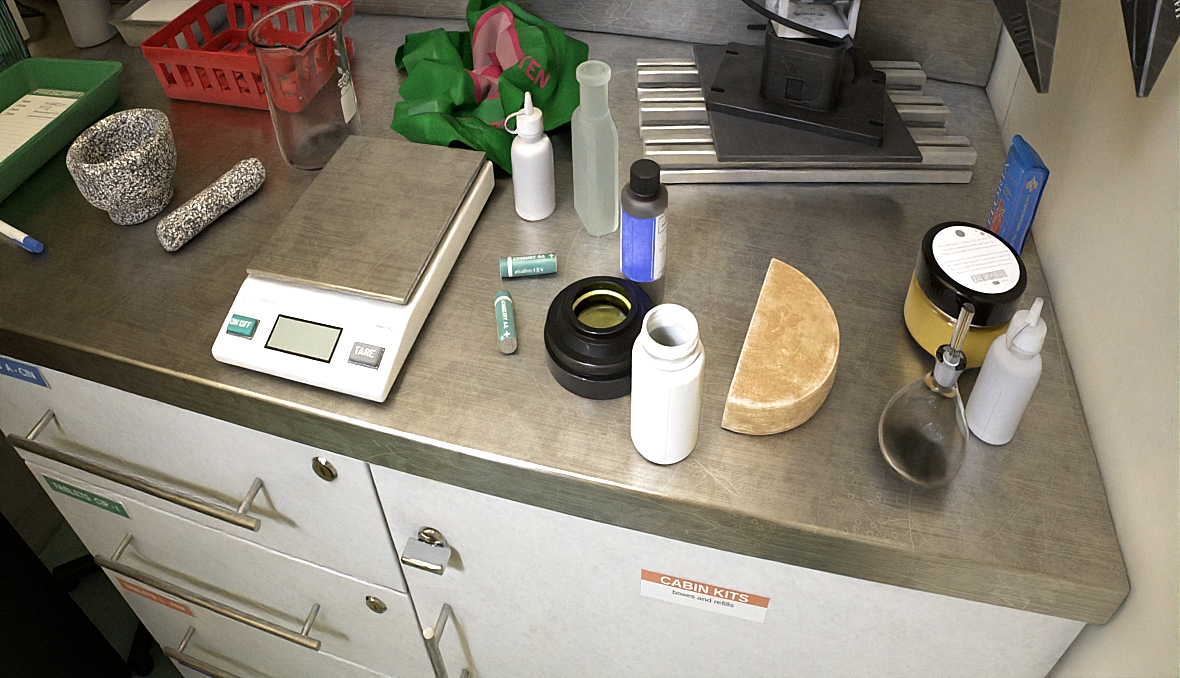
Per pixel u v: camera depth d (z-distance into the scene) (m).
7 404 0.706
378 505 0.598
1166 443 0.405
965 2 0.786
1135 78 0.282
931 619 0.495
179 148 0.778
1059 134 0.614
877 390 0.528
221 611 0.742
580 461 0.493
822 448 0.495
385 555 0.644
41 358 0.603
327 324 0.545
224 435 0.604
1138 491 0.428
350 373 0.524
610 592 0.577
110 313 0.599
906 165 0.695
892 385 0.531
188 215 0.650
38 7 1.105
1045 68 0.275
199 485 0.674
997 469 0.478
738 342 0.563
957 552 0.438
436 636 0.642
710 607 0.553
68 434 0.702
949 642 0.506
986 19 0.790
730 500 0.470
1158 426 0.415
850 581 0.492
